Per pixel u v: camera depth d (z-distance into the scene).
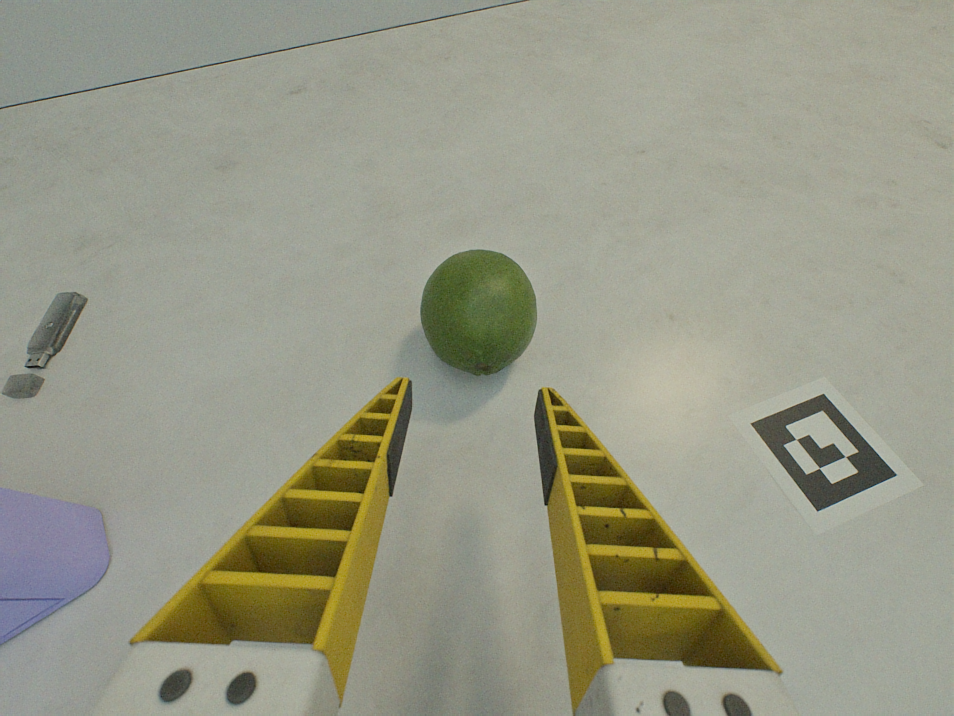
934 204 0.290
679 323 0.248
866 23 0.427
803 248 0.274
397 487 0.206
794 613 0.172
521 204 0.309
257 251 0.295
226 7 0.411
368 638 0.174
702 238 0.283
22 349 0.260
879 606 0.172
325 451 0.116
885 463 0.201
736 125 0.347
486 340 0.193
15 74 0.400
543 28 0.453
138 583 0.189
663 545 0.101
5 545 0.153
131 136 0.379
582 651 0.085
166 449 0.221
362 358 0.245
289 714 0.065
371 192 0.323
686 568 0.094
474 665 0.168
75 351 0.257
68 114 0.404
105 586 0.189
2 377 0.250
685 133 0.345
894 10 0.439
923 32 0.413
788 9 0.451
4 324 0.271
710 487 0.199
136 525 0.202
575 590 0.093
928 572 0.177
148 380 0.244
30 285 0.288
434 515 0.198
